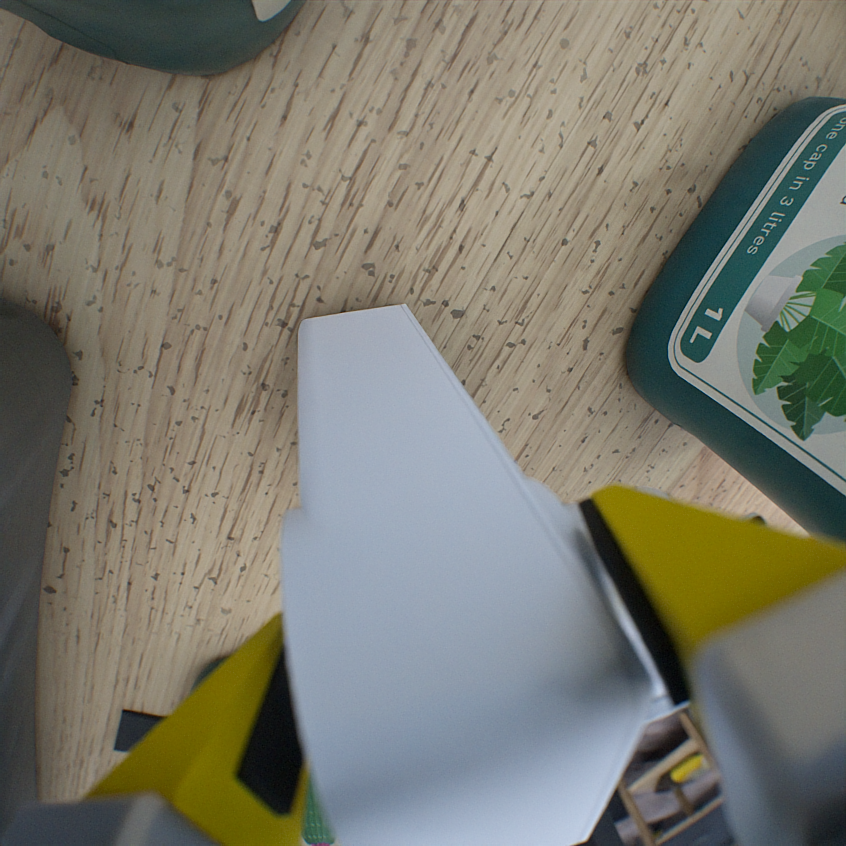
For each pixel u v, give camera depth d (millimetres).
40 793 228
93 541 156
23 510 111
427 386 92
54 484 143
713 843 1960
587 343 165
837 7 121
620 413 183
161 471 151
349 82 112
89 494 148
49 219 108
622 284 157
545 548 56
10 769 143
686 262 144
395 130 120
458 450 74
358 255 135
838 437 91
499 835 51
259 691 53
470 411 83
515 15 111
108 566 163
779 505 116
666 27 119
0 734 124
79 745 210
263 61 104
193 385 140
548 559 54
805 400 100
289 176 120
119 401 137
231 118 109
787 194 118
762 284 118
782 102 136
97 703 197
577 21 114
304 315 139
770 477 111
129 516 155
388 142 122
